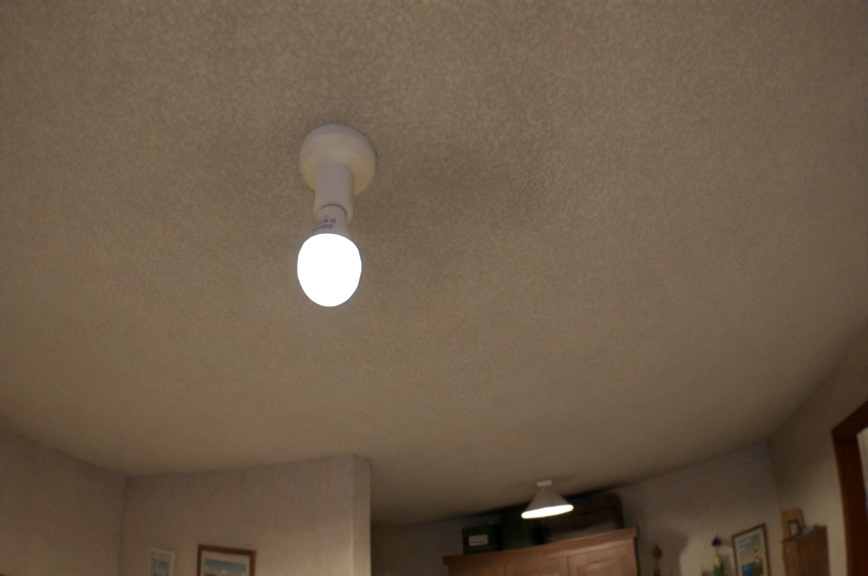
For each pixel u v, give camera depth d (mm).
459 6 351
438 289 699
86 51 344
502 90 419
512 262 649
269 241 591
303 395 1068
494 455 1690
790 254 660
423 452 1579
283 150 469
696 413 1524
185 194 511
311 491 1609
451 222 574
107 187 489
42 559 1717
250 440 1438
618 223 583
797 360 1194
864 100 370
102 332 804
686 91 408
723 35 351
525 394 1118
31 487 1809
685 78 396
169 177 486
